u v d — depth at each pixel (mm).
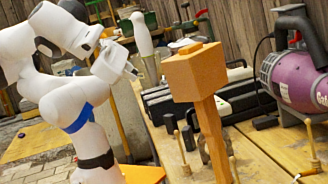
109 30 4061
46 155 3458
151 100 1347
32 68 1440
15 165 3416
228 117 1140
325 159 812
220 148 793
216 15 1948
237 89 1271
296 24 825
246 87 1276
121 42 3258
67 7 1122
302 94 812
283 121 1019
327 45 1025
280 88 876
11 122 5151
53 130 4223
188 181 879
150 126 1338
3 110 5608
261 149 955
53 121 1205
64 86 1252
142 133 2666
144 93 1479
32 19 1014
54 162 3231
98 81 1310
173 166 977
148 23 3298
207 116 765
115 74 1004
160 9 3752
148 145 2688
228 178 809
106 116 2628
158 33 3285
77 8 1128
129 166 1503
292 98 843
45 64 5569
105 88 1319
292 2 1140
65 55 5584
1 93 5405
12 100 5600
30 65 1439
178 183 882
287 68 863
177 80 729
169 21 3436
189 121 1142
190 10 2487
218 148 787
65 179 2826
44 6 1014
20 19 5408
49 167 3150
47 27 1015
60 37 1028
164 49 3259
